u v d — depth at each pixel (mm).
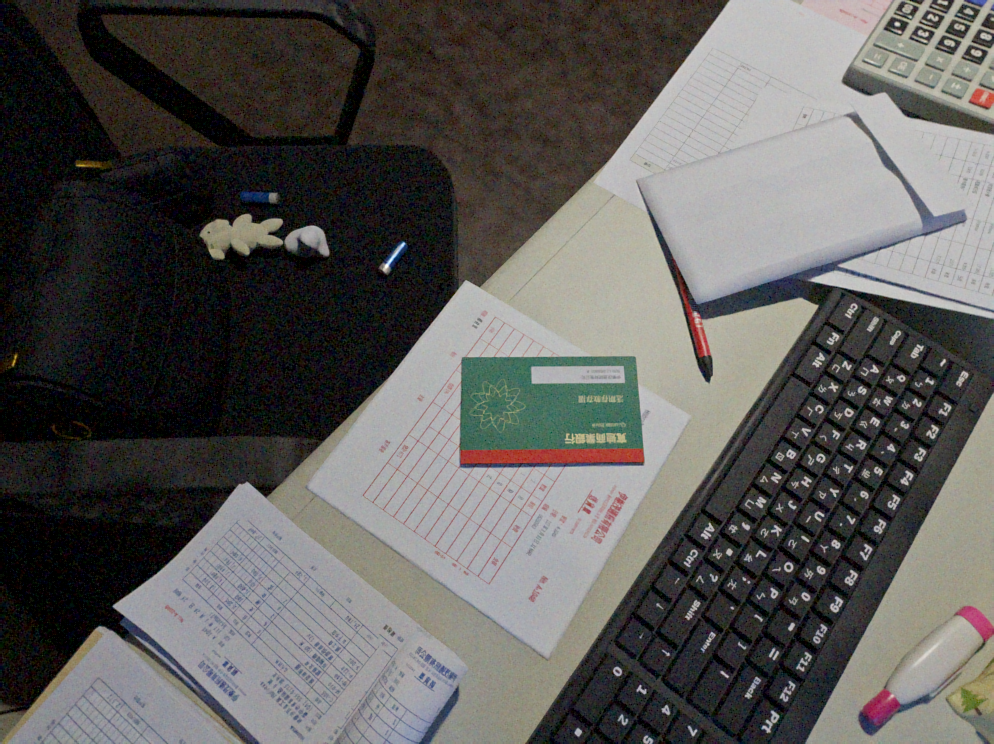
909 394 503
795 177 563
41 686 950
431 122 1530
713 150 608
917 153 550
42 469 562
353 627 457
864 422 495
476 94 1560
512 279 560
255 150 925
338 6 782
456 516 491
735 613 451
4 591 1076
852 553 461
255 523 480
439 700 408
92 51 798
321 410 793
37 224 628
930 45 621
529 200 1460
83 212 635
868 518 470
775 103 620
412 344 824
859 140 567
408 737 398
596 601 472
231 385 803
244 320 833
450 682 411
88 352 585
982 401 504
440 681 406
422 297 847
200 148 929
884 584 456
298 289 849
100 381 593
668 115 622
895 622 469
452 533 487
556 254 569
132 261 653
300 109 1539
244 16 762
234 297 844
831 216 540
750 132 611
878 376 513
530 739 425
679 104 626
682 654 437
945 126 575
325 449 508
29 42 783
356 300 844
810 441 493
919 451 488
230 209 889
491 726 443
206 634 452
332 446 508
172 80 900
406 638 453
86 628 1146
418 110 1542
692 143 611
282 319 834
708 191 565
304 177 908
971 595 476
